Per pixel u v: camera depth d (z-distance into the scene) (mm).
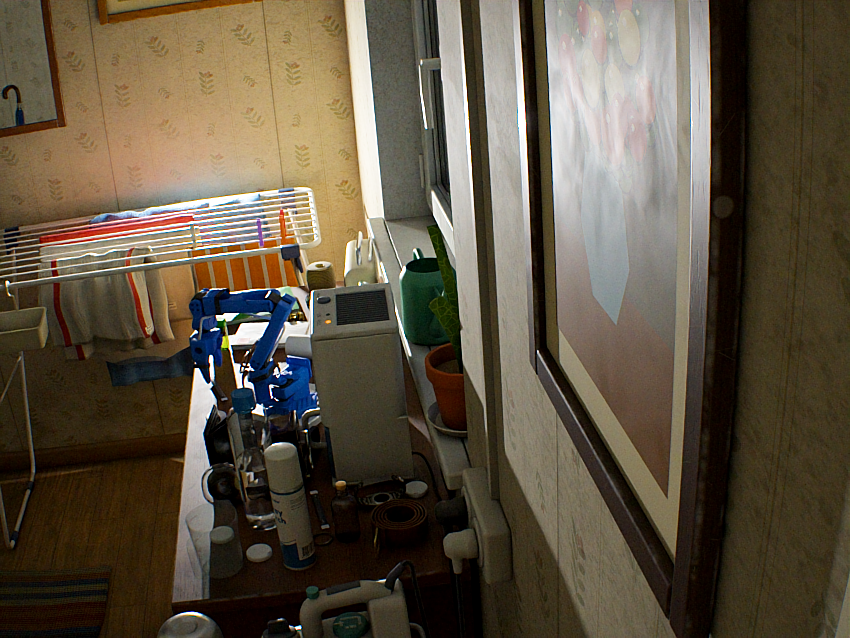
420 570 1496
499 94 923
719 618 518
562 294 748
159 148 3104
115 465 3461
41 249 2818
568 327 743
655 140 505
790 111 374
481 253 1105
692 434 482
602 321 650
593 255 651
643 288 558
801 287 388
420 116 2325
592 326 676
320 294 1737
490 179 1026
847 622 349
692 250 453
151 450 3504
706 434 469
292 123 3140
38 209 3115
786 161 385
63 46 2923
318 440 1813
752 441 455
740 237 430
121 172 3114
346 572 1502
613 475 648
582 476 799
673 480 546
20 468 3456
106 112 3030
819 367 380
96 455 3480
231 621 1492
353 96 3056
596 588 793
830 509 380
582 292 690
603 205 613
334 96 3126
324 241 3311
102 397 3411
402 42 2304
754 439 453
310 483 1734
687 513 501
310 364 2151
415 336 1821
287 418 1705
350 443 1675
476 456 1396
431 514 1627
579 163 653
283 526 1482
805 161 369
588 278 670
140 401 3438
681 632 526
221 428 1751
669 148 487
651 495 589
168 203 3179
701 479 480
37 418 3404
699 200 436
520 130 771
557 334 782
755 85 401
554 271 765
